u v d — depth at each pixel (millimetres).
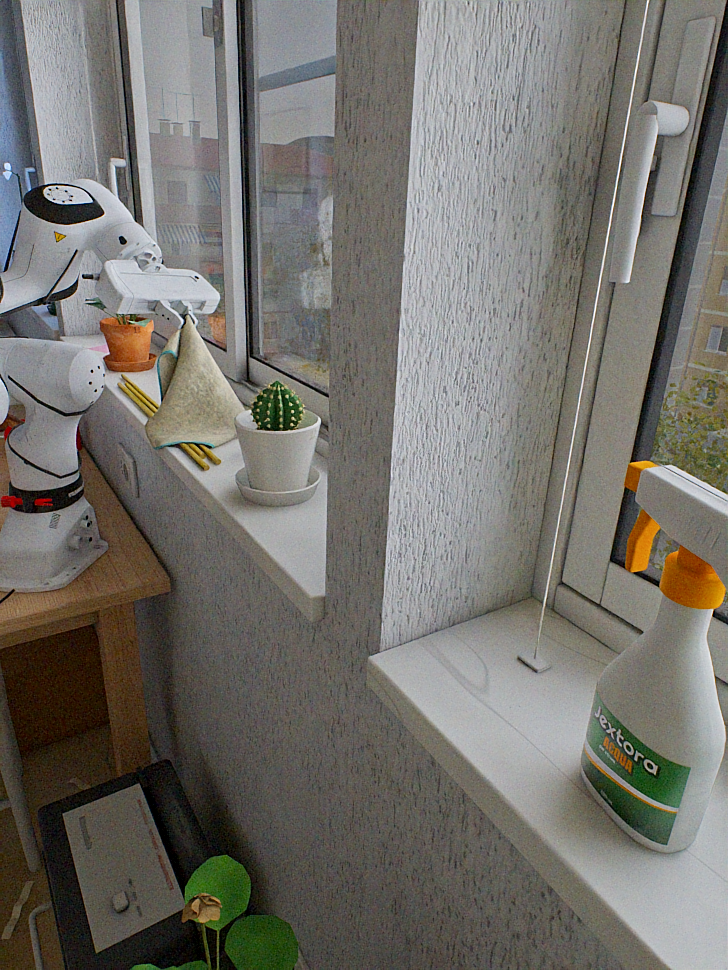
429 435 523
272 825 941
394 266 464
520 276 516
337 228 519
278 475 828
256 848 1034
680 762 377
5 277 1015
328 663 679
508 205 485
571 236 530
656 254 493
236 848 1143
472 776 466
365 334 511
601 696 424
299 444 815
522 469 597
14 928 1319
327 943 831
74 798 1098
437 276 474
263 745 912
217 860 559
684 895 383
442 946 578
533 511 627
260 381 1230
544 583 649
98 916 920
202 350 1039
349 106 476
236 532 805
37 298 1051
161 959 889
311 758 766
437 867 561
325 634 672
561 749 482
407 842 600
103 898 944
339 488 592
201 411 1051
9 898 1374
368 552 567
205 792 1273
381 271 479
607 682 420
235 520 802
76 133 1599
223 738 1088
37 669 1659
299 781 814
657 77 469
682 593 364
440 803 539
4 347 1064
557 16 452
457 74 427
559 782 454
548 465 615
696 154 457
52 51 1519
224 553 909
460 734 491
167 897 949
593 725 435
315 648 700
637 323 516
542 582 651
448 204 458
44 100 1543
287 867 916
